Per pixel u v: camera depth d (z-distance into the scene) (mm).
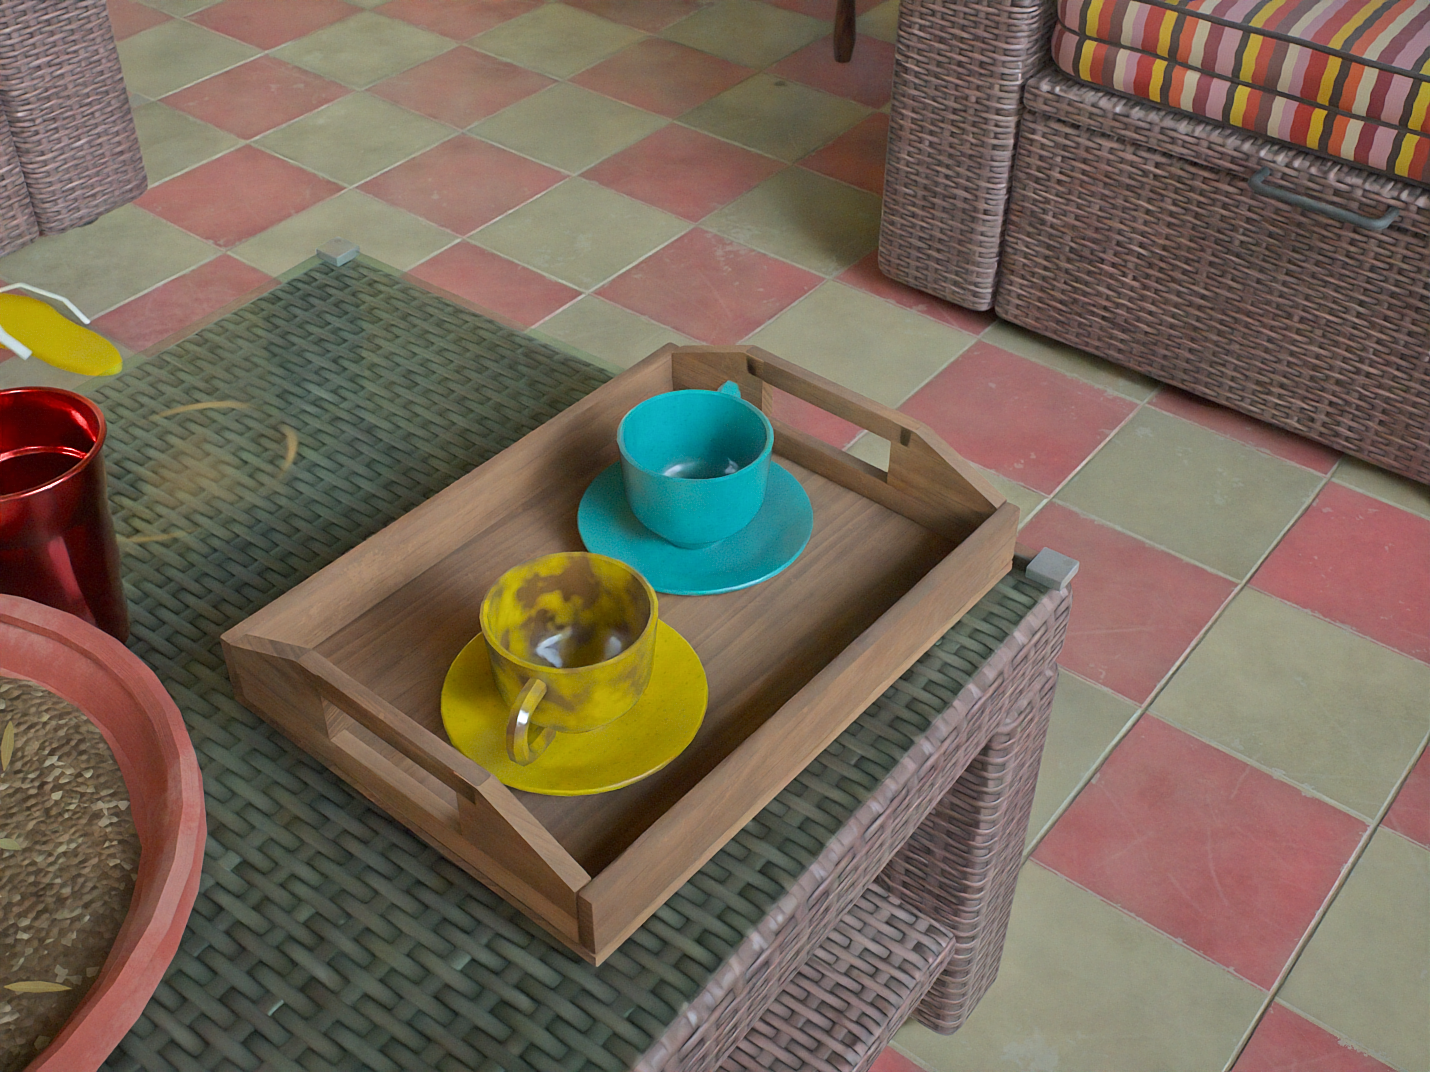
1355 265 1489
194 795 663
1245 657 1423
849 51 2339
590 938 693
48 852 665
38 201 1879
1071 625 1453
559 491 943
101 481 790
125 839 672
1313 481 1611
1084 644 1435
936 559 898
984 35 1600
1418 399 1517
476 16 2475
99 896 649
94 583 809
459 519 893
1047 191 1658
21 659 747
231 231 1982
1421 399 1515
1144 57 1522
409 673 830
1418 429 1533
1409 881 1239
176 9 2494
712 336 1807
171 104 2246
